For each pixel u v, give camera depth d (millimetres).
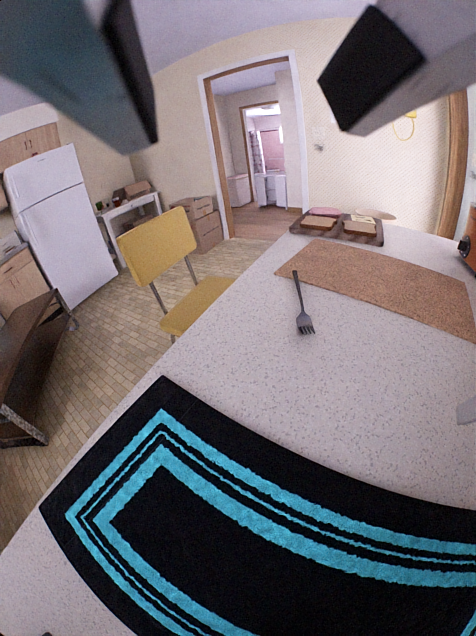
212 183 2321
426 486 137
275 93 2623
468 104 543
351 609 58
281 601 82
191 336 365
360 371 270
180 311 931
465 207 1136
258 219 3291
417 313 326
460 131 691
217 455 211
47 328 1519
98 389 1186
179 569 112
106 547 120
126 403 275
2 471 637
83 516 143
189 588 96
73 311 1978
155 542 134
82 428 971
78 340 1588
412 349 278
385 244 557
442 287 371
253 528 147
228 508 165
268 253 568
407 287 386
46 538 105
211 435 230
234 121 3315
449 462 145
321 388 262
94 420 1015
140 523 149
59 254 1665
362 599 64
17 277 1393
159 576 103
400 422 204
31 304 1338
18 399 933
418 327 307
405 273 426
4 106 543
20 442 814
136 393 287
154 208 3011
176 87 1580
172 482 188
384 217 1616
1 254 1324
